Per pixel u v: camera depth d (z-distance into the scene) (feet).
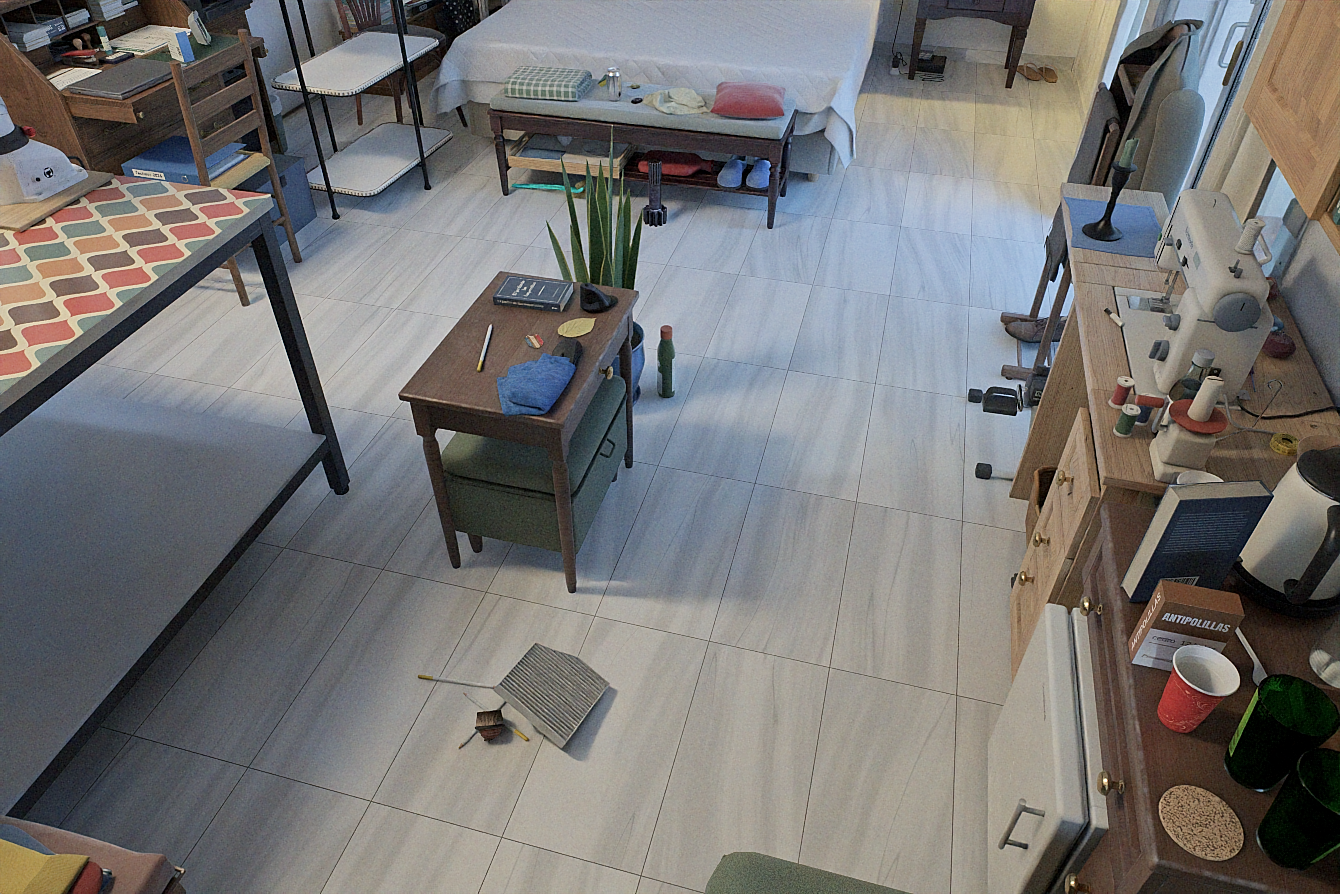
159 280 5.975
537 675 6.782
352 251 12.449
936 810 6.325
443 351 7.148
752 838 6.168
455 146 15.245
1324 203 4.801
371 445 9.309
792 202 13.657
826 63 13.180
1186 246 5.914
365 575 7.962
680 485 8.862
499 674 7.176
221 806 6.331
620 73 12.550
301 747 6.681
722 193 13.888
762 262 12.251
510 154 13.409
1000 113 16.484
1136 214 7.851
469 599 7.758
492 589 7.844
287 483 7.788
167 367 10.347
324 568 8.023
